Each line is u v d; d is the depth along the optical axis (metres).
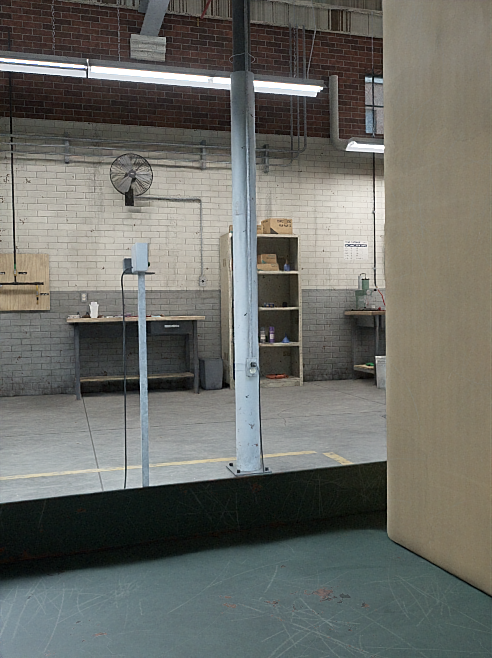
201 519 0.427
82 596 0.341
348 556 0.390
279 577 0.361
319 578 0.359
